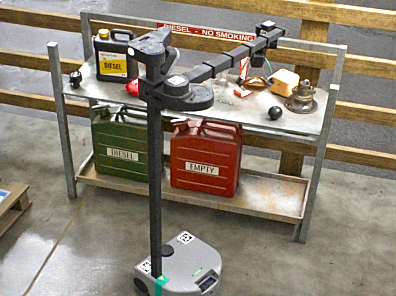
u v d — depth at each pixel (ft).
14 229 11.013
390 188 12.110
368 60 10.068
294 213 10.988
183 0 10.201
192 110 7.202
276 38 8.584
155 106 7.332
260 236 11.028
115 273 10.294
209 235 11.016
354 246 10.897
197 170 10.990
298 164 11.936
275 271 10.412
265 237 11.012
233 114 9.721
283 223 11.294
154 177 8.208
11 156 12.583
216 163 10.780
